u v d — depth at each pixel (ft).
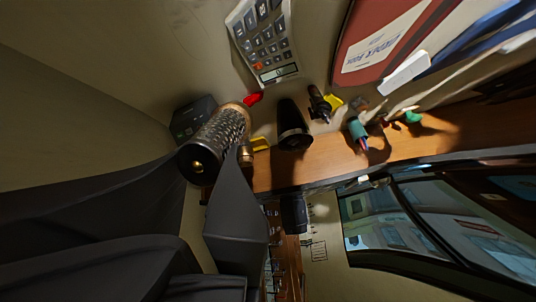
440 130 1.489
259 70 0.871
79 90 1.058
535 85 1.273
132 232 0.177
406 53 0.872
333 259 7.390
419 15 0.742
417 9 0.721
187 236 1.510
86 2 0.641
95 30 0.694
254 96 1.100
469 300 6.186
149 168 0.196
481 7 0.868
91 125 1.025
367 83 1.069
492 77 1.355
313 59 0.849
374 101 1.292
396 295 6.400
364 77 0.953
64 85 1.029
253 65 0.814
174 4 0.600
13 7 0.698
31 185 0.861
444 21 0.853
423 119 1.572
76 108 1.015
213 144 0.262
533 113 1.417
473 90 1.421
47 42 0.761
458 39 0.938
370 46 0.774
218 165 0.261
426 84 1.217
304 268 7.679
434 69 1.049
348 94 1.196
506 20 0.926
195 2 0.592
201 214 1.919
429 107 1.550
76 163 0.942
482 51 1.095
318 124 1.691
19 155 0.867
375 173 1.260
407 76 1.030
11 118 0.891
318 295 6.985
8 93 0.916
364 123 1.704
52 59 0.812
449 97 1.463
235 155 0.273
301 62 0.873
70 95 1.024
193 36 0.664
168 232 0.237
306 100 1.287
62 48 0.767
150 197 0.193
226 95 1.108
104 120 1.075
